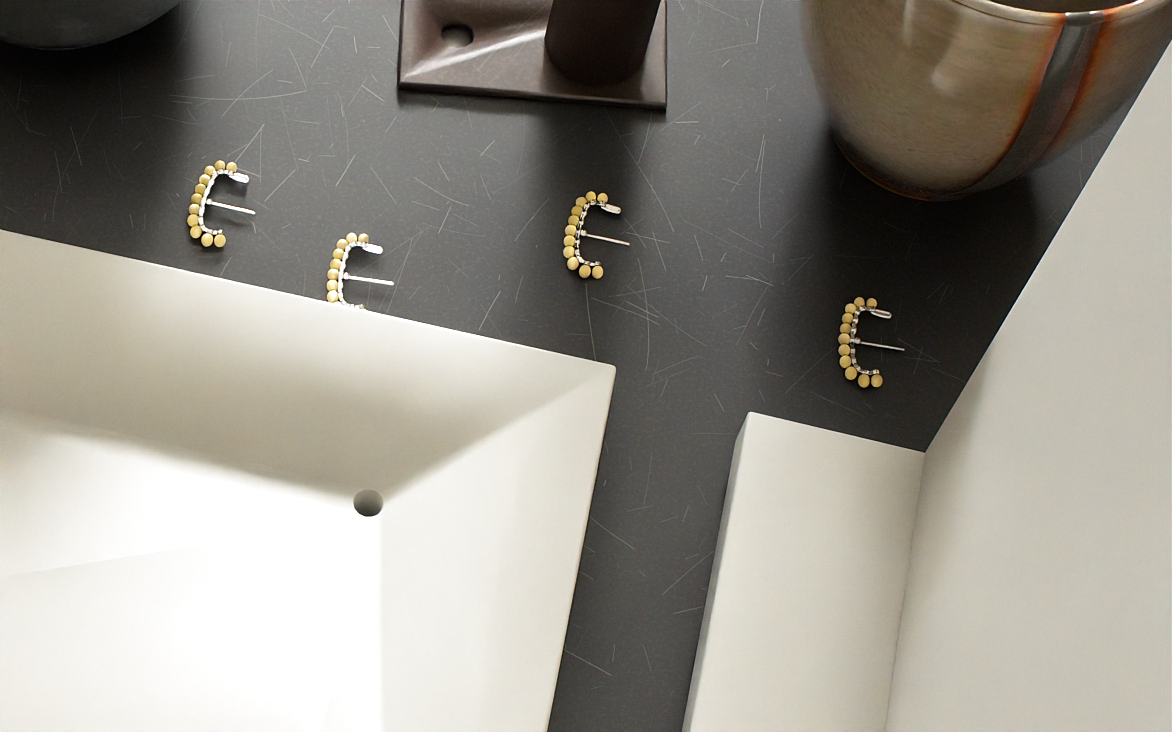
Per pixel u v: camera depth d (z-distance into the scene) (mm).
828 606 583
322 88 667
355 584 583
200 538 587
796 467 600
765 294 641
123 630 576
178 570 583
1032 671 445
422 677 573
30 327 612
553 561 587
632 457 618
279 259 642
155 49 671
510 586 584
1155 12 562
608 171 657
